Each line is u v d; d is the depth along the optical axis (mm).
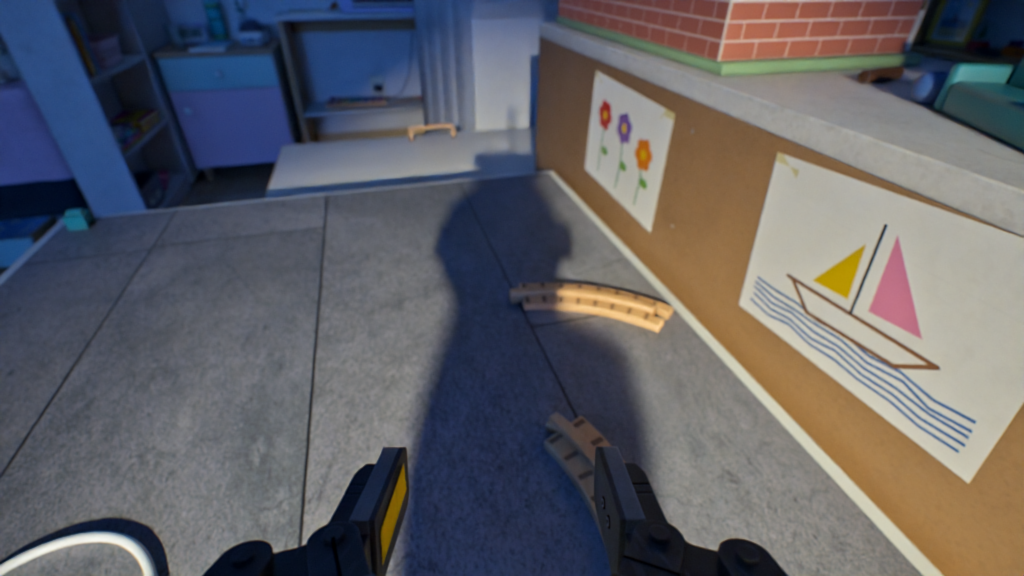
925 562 308
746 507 336
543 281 567
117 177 1665
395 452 154
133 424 390
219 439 378
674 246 564
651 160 584
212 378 433
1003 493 279
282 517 326
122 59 1778
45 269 579
